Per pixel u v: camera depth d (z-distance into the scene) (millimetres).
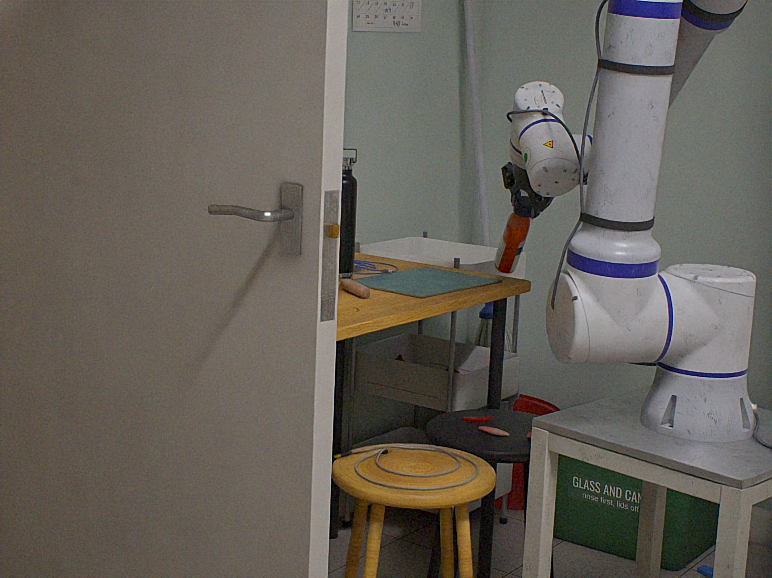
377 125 3328
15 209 2334
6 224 2358
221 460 2045
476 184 3758
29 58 2253
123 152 2115
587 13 3480
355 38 3201
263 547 2004
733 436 2201
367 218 3351
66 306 2267
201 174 1998
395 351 3477
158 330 2110
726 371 2196
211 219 1995
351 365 3275
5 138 2329
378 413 3522
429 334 3677
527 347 3725
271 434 1963
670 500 3111
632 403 2420
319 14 1800
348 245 2787
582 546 3292
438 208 3621
